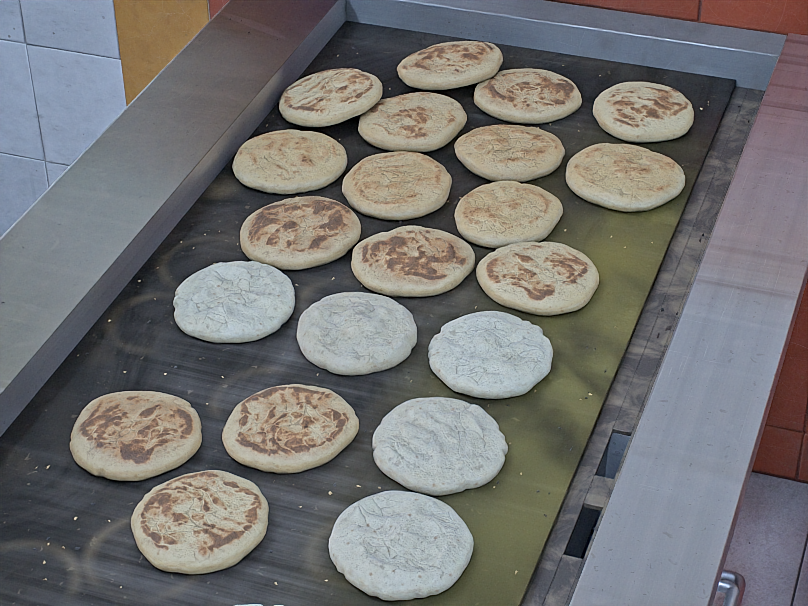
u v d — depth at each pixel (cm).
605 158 154.7
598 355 134.4
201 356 135.1
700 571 110.5
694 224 150.3
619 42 171.5
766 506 250.6
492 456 123.3
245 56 167.7
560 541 118.9
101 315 139.6
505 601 113.4
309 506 121.1
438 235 145.7
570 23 172.4
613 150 156.0
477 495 121.7
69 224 144.3
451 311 139.3
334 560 115.6
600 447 126.7
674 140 160.3
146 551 116.2
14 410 128.9
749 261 138.3
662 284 143.1
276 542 118.2
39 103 263.7
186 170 151.0
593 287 139.9
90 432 125.5
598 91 168.0
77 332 136.2
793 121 155.9
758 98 167.8
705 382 126.0
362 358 132.3
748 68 168.3
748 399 124.3
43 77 260.5
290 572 115.9
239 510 118.5
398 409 127.5
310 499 121.6
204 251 146.8
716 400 124.3
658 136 159.1
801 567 240.8
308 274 143.8
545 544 118.1
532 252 143.2
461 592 114.2
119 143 154.8
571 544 122.2
